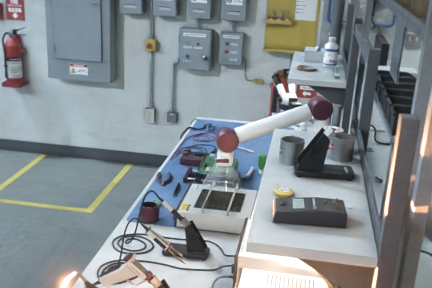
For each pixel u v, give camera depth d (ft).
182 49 14.663
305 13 14.312
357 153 5.147
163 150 16.117
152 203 6.658
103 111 16.034
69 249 11.738
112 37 15.023
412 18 5.635
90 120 16.184
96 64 15.118
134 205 6.971
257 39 14.725
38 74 15.995
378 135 10.059
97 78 15.237
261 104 15.248
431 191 4.076
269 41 14.673
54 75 15.405
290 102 8.439
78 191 14.409
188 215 6.384
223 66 15.088
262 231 3.665
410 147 3.186
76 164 16.094
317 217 3.734
